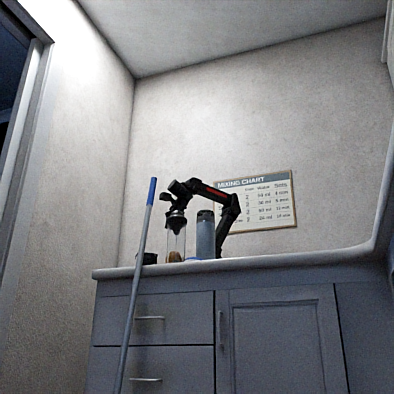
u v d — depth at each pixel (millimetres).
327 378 1084
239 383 1156
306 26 2298
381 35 2183
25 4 1700
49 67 1804
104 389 1285
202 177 2205
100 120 2200
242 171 2132
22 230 1504
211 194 1807
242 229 1987
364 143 1957
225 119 2316
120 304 1392
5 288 1389
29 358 1471
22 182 1552
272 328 1184
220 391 1162
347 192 1885
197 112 2412
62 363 1638
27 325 1484
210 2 2148
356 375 1079
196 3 2154
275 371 1133
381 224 887
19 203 1510
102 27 2310
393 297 1092
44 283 1601
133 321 1348
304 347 1133
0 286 1374
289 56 2345
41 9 1829
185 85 2540
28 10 1714
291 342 1150
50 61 1821
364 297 1151
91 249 1948
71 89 1972
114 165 2281
